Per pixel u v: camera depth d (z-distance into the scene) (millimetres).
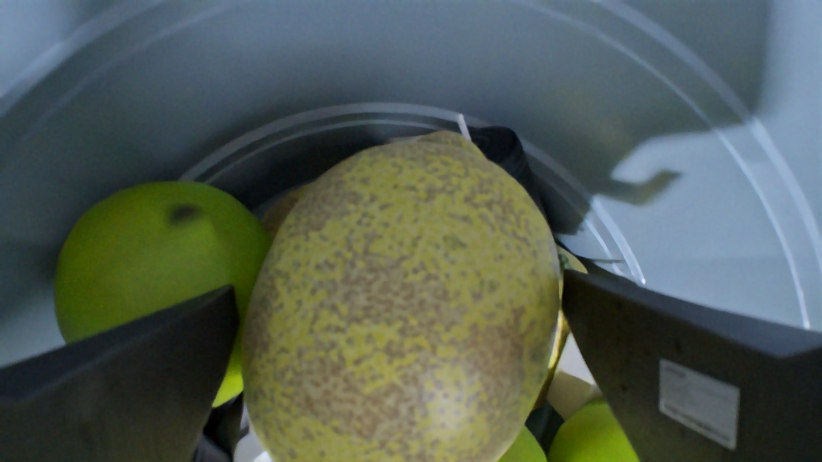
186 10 87
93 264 95
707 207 132
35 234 102
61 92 83
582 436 134
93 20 78
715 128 111
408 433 75
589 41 109
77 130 94
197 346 79
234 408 196
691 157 124
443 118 168
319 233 85
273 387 79
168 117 117
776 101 96
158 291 96
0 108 75
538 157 173
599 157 155
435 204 84
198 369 80
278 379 79
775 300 122
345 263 80
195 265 101
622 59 110
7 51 69
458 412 76
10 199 88
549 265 94
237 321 99
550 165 174
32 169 89
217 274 103
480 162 97
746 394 51
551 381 174
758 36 87
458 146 110
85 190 111
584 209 182
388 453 75
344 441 75
